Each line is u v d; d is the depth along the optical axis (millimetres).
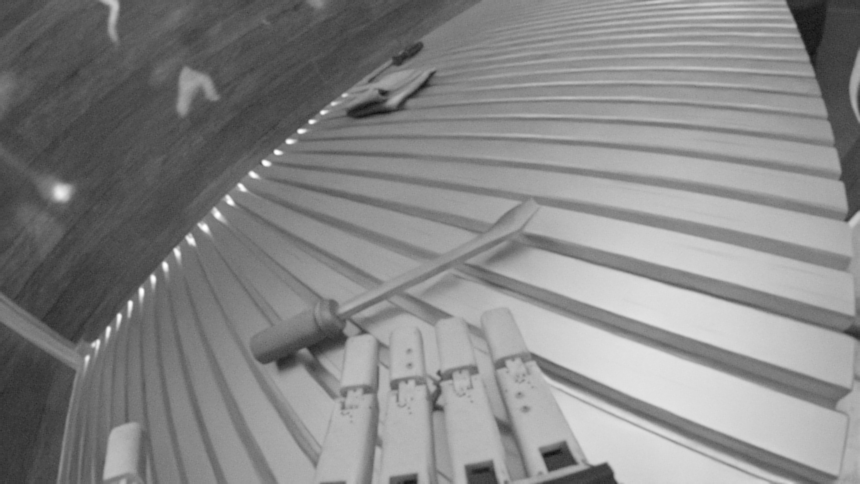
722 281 127
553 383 146
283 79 619
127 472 74
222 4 491
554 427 83
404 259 234
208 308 317
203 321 303
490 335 130
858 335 370
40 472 215
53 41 315
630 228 170
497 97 354
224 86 542
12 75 284
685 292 133
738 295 124
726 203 150
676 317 128
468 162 299
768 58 210
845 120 871
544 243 198
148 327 365
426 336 182
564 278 169
